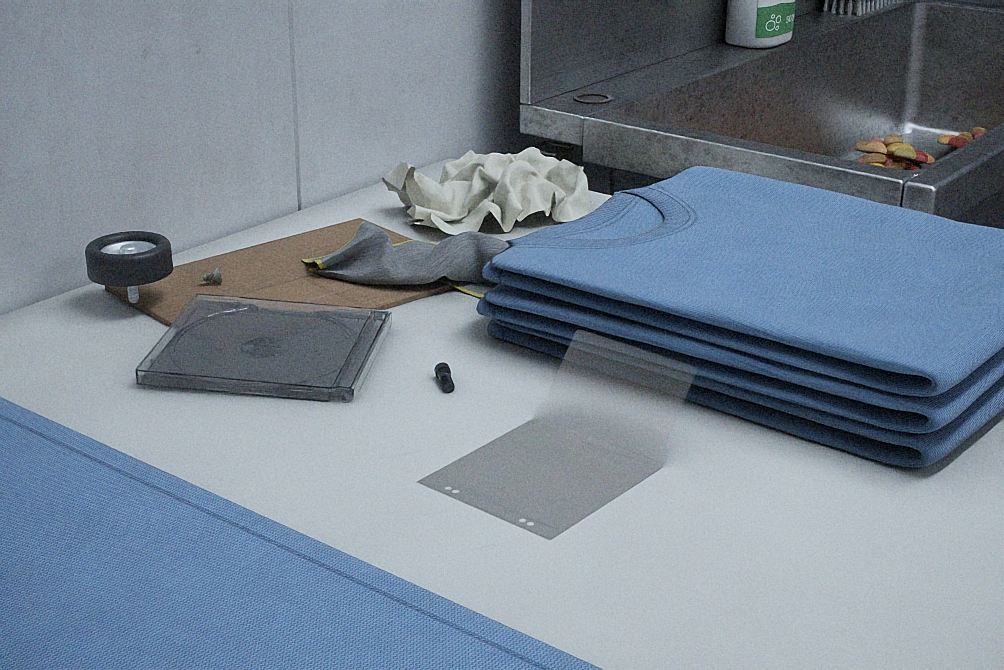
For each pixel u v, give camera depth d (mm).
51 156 1056
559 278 953
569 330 959
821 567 750
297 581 725
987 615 712
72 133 1066
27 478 819
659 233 1047
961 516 798
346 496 813
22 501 796
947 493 821
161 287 1088
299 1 1214
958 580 740
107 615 698
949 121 1945
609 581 736
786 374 872
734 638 692
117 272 1020
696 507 805
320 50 1248
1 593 714
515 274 985
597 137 1366
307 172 1273
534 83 1402
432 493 817
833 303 923
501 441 875
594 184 1650
